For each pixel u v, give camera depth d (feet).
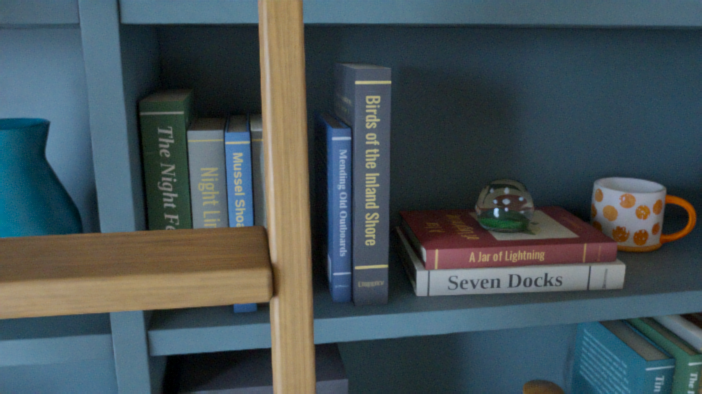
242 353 2.538
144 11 1.801
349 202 2.175
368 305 2.237
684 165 3.259
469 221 2.620
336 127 2.207
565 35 2.981
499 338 3.332
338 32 2.806
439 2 1.932
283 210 1.217
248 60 2.773
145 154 2.052
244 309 2.179
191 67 2.740
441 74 2.930
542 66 3.000
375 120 2.077
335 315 2.158
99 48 1.790
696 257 2.708
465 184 3.084
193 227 2.144
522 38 2.950
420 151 3.005
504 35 2.932
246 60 2.771
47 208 2.205
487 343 3.328
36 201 2.180
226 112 2.813
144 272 1.172
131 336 2.018
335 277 2.236
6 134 2.100
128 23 1.804
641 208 2.723
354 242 2.183
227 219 2.156
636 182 2.966
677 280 2.454
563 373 3.455
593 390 3.021
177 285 1.171
